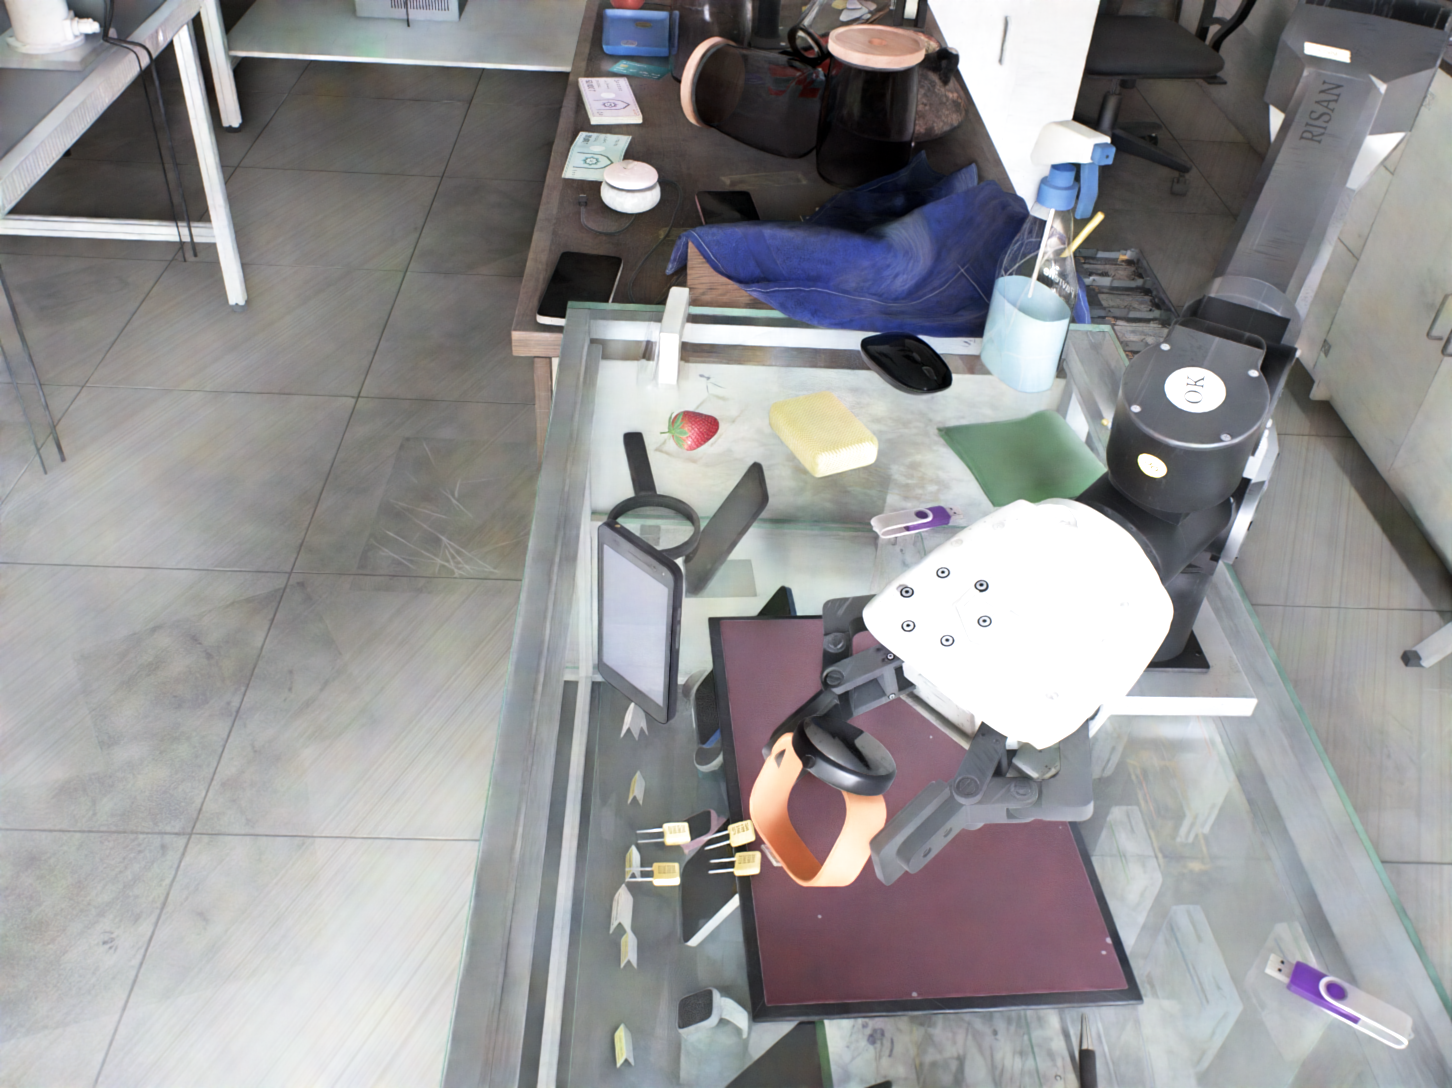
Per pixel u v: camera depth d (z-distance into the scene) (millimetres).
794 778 541
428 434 2721
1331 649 2356
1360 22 695
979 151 1782
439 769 2013
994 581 543
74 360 2867
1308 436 2920
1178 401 515
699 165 1687
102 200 3499
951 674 518
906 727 844
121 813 1910
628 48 1994
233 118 3875
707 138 1761
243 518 2468
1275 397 581
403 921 1796
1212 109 4580
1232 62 4487
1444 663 2344
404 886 1841
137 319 3020
